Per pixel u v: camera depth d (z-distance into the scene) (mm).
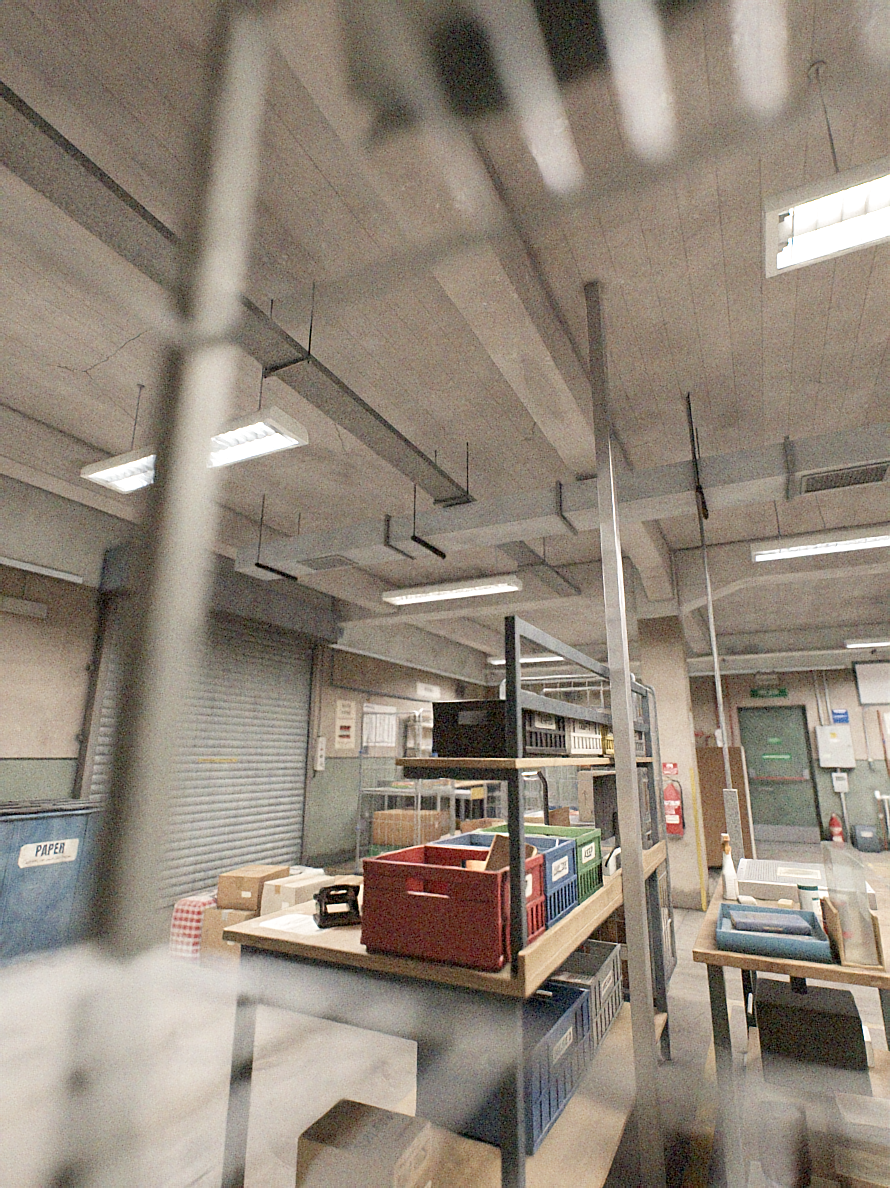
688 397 3497
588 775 3350
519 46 168
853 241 1788
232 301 324
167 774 257
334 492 4866
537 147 2093
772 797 9688
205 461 295
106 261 2589
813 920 1864
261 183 2231
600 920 1796
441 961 1360
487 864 1590
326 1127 1487
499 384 3435
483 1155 1765
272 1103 126
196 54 1820
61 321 2951
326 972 1505
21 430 3742
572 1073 148
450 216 1987
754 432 3930
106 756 255
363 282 247
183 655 271
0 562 4457
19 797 4432
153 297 2792
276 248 2518
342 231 2434
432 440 4052
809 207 1698
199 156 333
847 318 2902
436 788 6381
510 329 2514
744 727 10091
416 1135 118
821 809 9283
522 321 2467
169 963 209
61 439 3960
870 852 8626
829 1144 1839
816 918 1794
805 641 9892
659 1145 1879
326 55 1531
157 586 265
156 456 287
